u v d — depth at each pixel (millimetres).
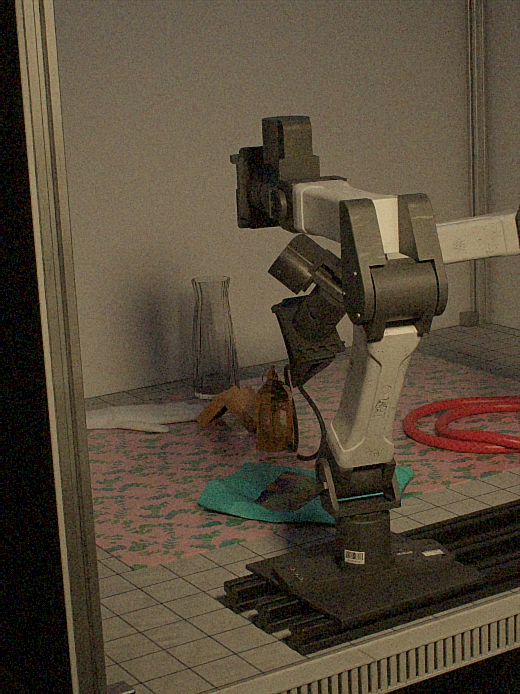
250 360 2760
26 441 1389
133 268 2599
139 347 2632
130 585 1756
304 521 1914
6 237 1349
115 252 2575
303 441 2275
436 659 1591
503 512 1849
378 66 2797
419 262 1478
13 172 1309
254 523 1933
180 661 1548
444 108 2896
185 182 2623
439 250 1479
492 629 1623
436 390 2523
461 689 2153
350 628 1578
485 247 1957
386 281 1457
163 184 2601
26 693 1525
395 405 1572
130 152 2557
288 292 2778
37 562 1417
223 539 1882
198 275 2670
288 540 1876
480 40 2884
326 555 1694
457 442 2181
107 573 1796
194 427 2378
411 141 2868
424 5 2829
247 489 2023
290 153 1719
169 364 2670
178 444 2291
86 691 1399
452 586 1616
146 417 2396
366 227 1464
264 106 2681
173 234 2629
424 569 1658
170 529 1926
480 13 2871
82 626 1384
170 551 1850
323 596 1605
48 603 1409
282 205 1677
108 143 2532
